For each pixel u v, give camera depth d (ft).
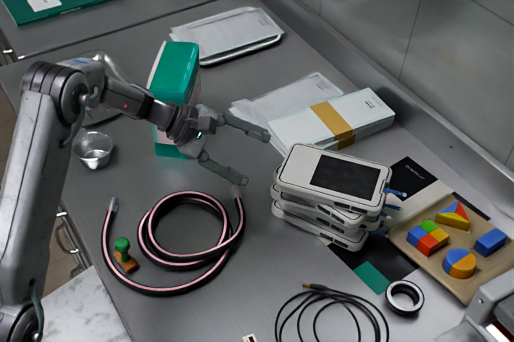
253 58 5.011
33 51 5.200
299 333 3.314
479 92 3.804
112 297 3.501
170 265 3.581
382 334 3.325
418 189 4.026
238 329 3.348
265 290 3.513
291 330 3.342
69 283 4.017
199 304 3.455
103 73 2.644
